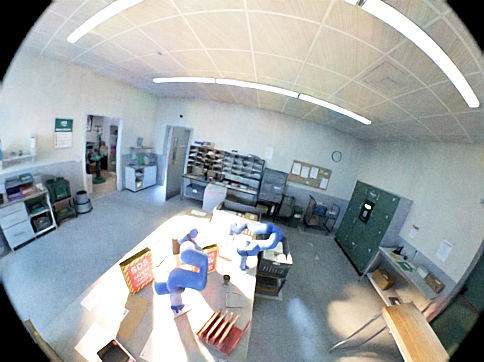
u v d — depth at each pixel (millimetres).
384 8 249
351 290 1813
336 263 2567
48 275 540
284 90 2140
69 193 1516
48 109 872
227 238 1332
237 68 1767
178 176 4054
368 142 3436
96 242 1505
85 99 1588
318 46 932
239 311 812
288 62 1362
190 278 497
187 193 3988
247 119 3819
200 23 859
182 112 3936
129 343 346
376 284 1639
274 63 1460
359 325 1124
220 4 628
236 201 4392
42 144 939
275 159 3991
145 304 633
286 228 3805
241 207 2099
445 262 746
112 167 4461
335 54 949
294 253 2779
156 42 1113
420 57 404
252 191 3788
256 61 1497
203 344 520
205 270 567
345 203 4045
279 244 2069
